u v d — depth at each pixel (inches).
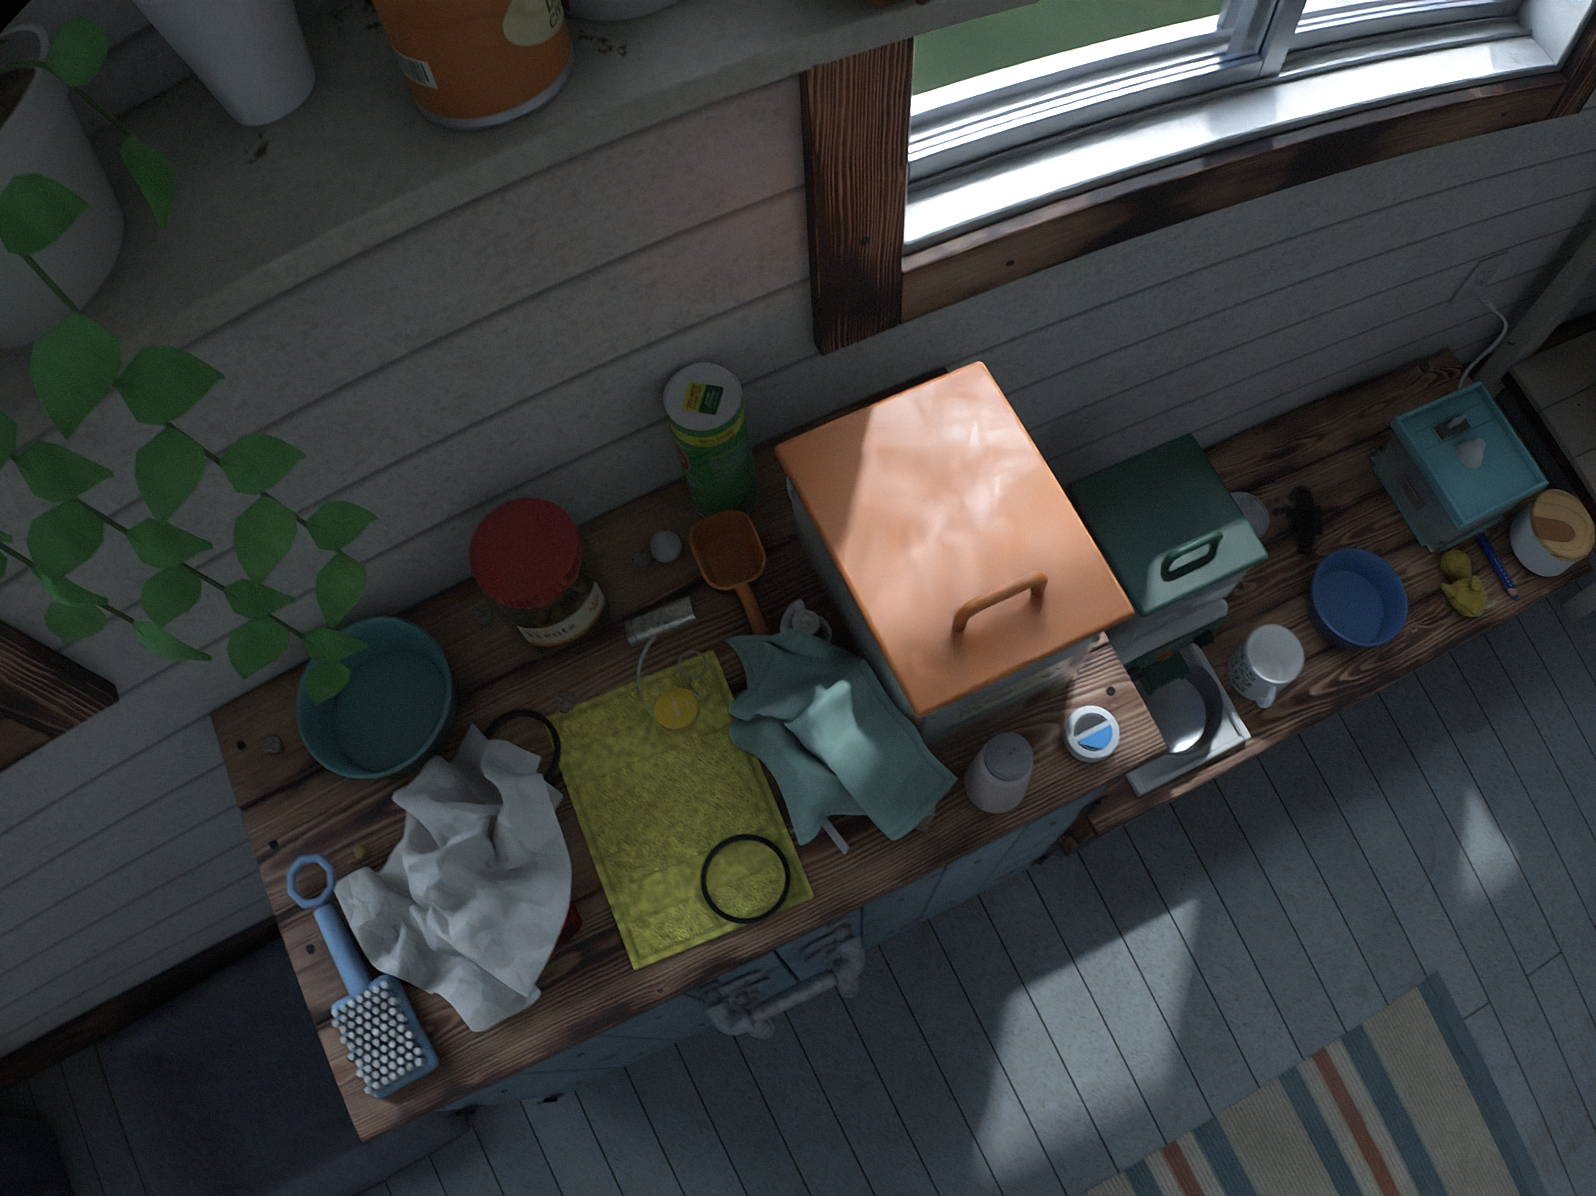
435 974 39.37
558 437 37.36
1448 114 39.35
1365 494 66.10
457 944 36.54
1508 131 43.80
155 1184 62.39
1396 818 72.41
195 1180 63.49
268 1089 66.69
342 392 30.02
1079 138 37.10
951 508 35.40
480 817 36.99
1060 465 59.98
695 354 36.66
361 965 38.81
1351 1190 66.95
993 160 36.56
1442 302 61.24
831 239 32.97
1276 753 73.44
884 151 30.11
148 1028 64.56
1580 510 62.03
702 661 41.70
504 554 36.92
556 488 40.19
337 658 25.00
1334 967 70.29
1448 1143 67.44
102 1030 67.82
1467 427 62.64
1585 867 71.50
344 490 34.12
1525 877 71.41
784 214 32.01
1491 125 41.34
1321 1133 67.80
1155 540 51.06
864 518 35.34
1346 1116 68.00
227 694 41.35
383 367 29.97
